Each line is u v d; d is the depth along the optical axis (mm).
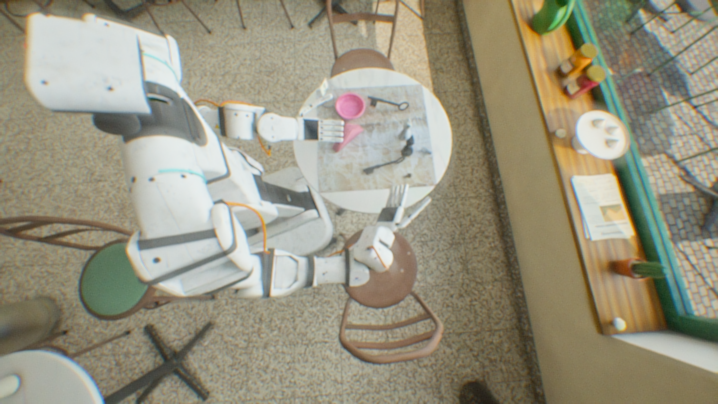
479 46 1731
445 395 1368
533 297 1338
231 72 1889
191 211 355
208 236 357
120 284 1069
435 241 1575
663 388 754
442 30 1981
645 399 807
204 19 2017
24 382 745
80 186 1670
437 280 1518
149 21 2015
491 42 1581
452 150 1727
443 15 2019
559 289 1155
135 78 277
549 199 1185
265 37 1969
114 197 1650
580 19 1221
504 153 1524
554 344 1203
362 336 1443
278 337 1442
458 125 1774
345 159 920
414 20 2007
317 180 903
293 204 1036
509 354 1417
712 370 642
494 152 1627
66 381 746
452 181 1672
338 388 1378
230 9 2042
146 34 454
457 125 1774
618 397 898
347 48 1940
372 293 1072
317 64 1904
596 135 1018
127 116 305
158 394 1371
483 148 1730
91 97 257
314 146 935
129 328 1454
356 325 890
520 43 1275
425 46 1943
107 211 1627
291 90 1848
